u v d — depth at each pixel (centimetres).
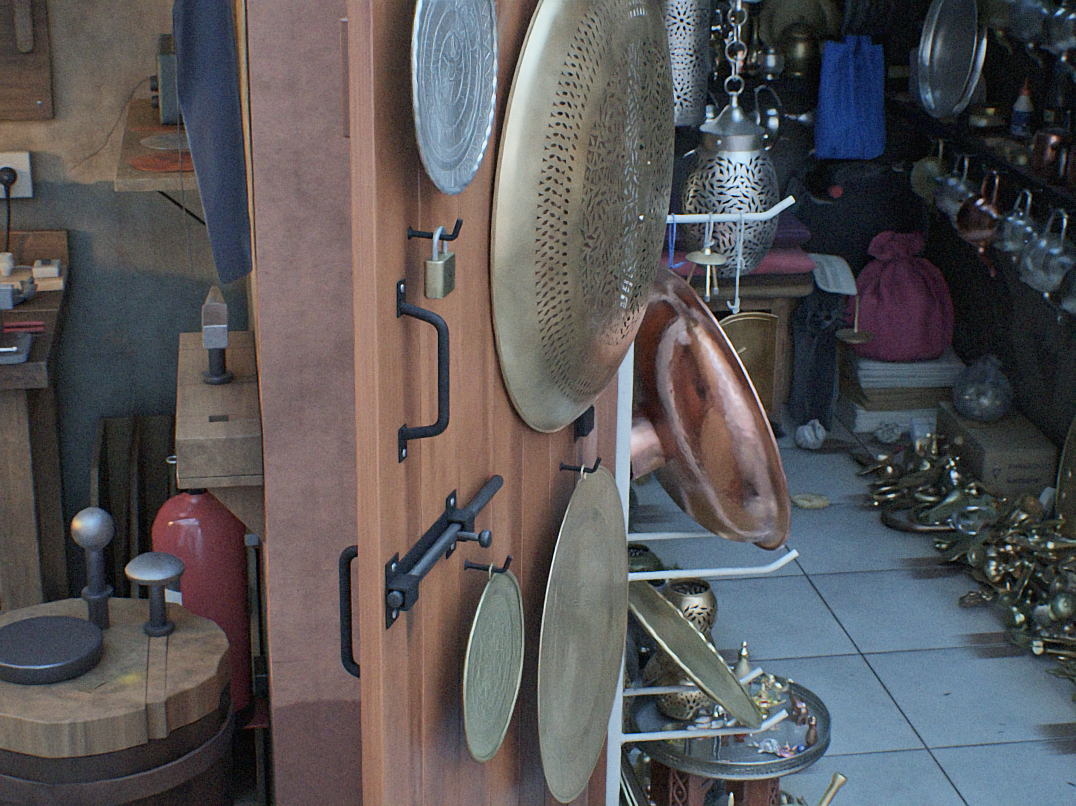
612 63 200.1
